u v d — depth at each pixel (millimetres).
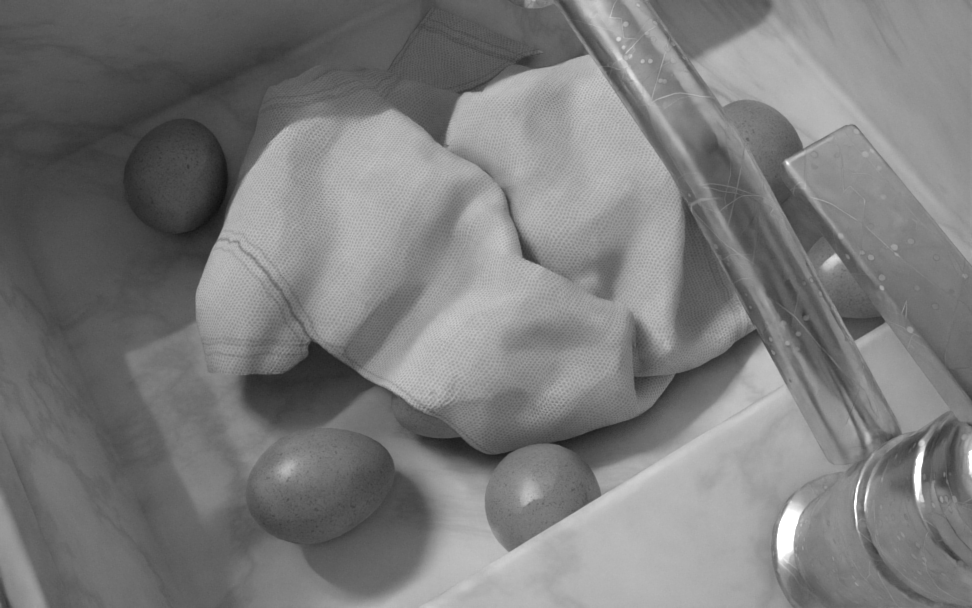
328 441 492
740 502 340
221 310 521
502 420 505
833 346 272
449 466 539
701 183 274
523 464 470
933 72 544
